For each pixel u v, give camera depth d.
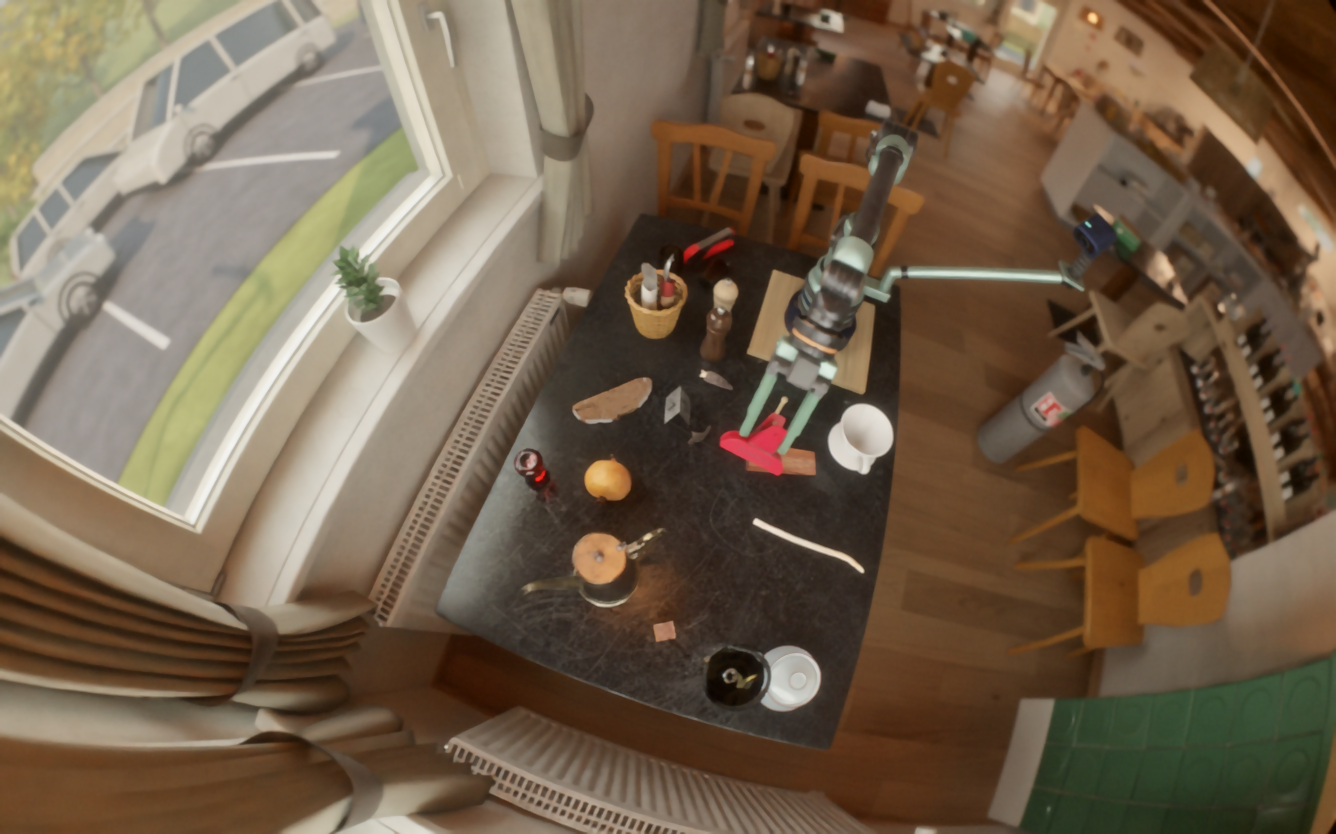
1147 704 0.550
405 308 0.771
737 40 2.368
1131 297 2.146
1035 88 3.771
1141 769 0.435
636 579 0.798
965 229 2.382
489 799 0.685
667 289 0.959
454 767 0.612
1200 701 0.356
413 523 0.948
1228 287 1.580
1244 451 1.386
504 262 1.071
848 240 0.492
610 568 0.658
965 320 2.015
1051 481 1.569
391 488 0.907
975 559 1.459
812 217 2.387
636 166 1.737
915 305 2.064
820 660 0.732
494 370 1.107
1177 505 0.798
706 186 2.533
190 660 0.371
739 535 0.857
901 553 1.507
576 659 0.762
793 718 0.685
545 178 1.011
